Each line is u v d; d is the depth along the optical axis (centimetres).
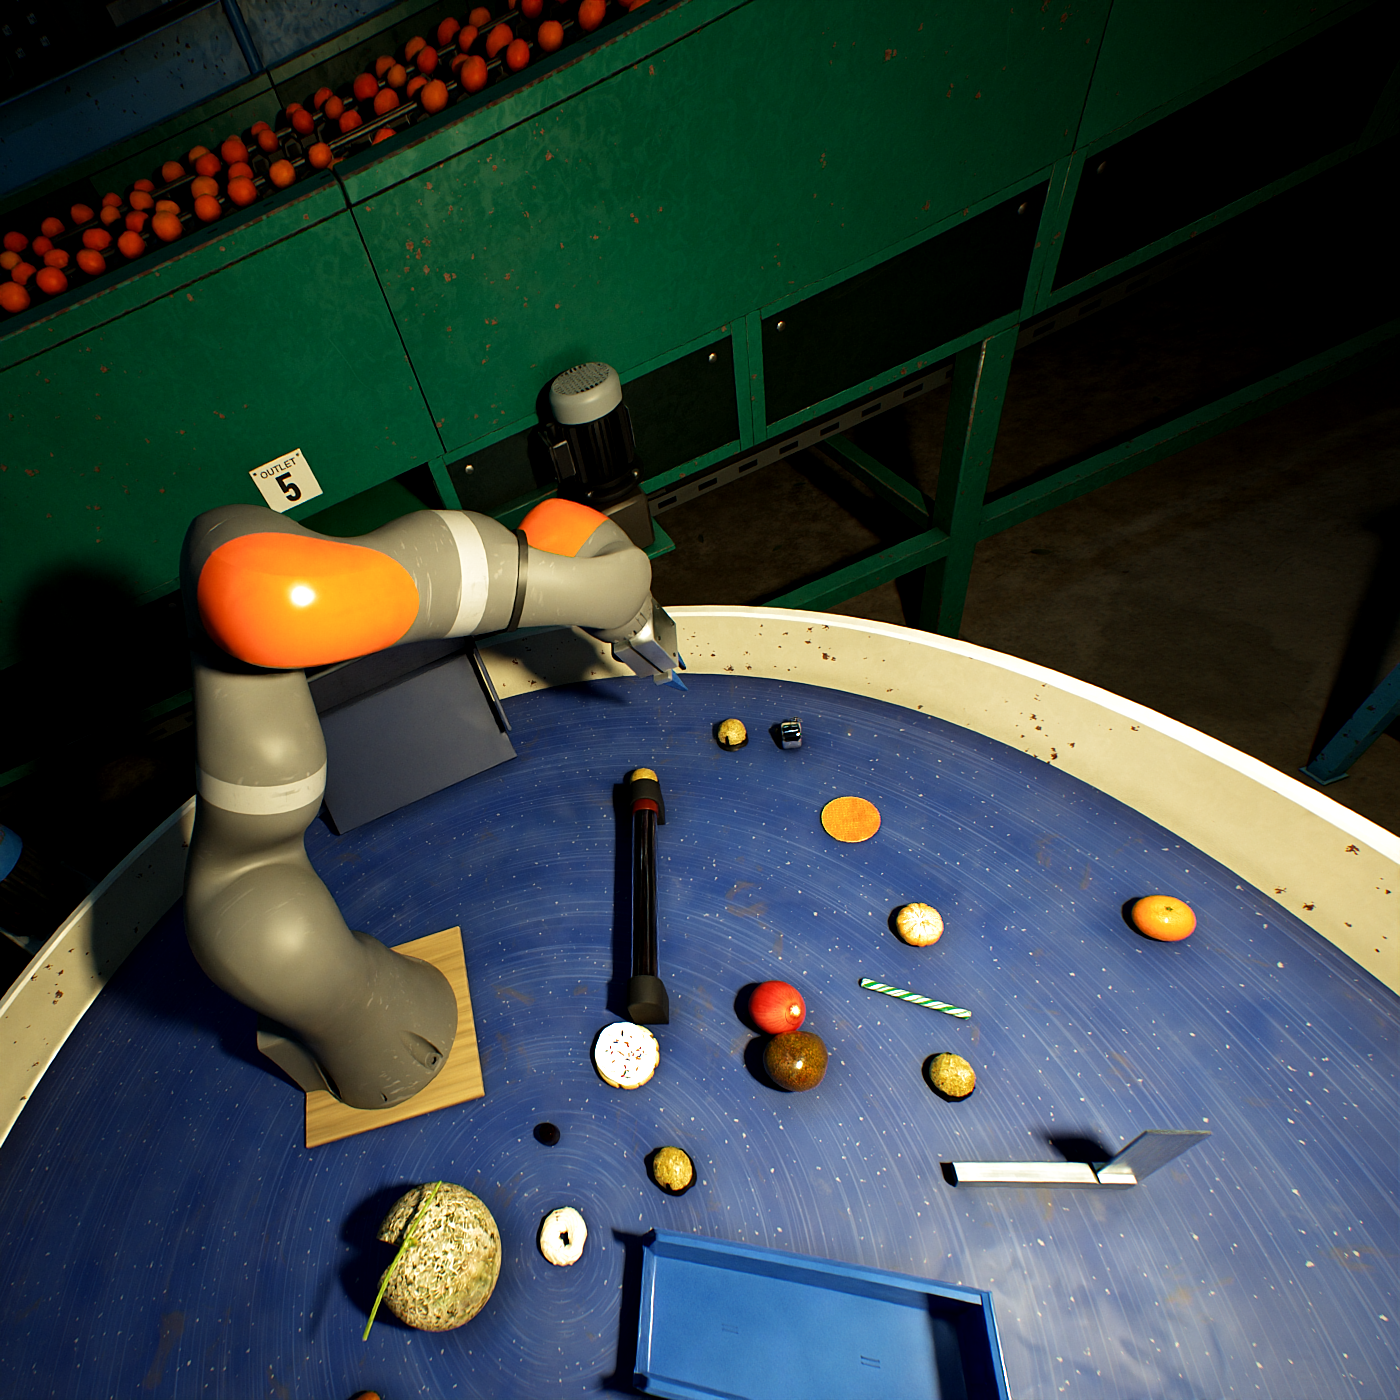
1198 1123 85.2
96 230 181.3
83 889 165.4
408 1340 94.8
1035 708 113.4
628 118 116.0
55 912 159.4
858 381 156.9
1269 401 192.2
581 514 88.9
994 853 109.3
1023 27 123.6
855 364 154.1
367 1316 97.7
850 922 109.5
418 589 73.9
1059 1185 84.0
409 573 72.7
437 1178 105.3
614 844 129.8
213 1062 127.5
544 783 142.6
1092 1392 75.7
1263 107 143.9
